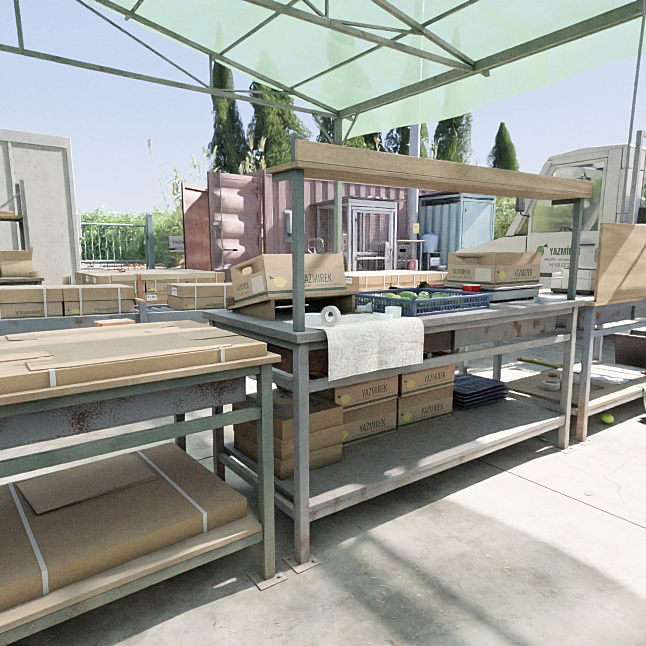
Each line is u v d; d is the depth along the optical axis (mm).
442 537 1937
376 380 2347
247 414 1572
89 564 1403
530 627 1495
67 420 1342
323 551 1846
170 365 1399
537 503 2199
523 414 2747
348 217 9103
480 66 5259
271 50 5764
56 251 6193
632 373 3629
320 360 1815
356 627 1486
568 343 2694
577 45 4749
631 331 4211
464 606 1575
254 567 1757
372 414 2367
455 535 1951
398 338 1861
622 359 4027
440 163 1914
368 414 2352
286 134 16112
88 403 1367
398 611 1550
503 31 4779
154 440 1406
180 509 1630
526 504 2190
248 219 9192
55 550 1423
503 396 2999
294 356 1675
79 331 1770
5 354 1394
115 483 1793
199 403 1557
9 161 5820
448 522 2041
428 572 1732
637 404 3590
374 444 2320
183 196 10016
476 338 2339
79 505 1663
